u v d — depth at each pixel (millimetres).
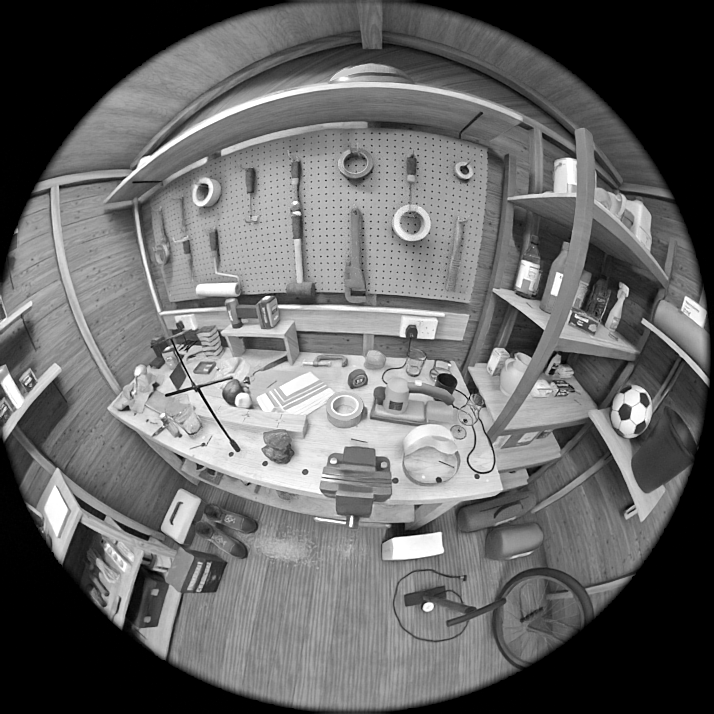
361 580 685
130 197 442
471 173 427
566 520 525
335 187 541
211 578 500
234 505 1006
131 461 666
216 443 529
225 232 641
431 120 341
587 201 163
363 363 890
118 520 386
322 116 362
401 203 552
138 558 272
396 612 500
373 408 659
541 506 759
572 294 293
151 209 541
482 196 483
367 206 572
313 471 488
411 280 703
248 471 469
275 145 446
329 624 445
